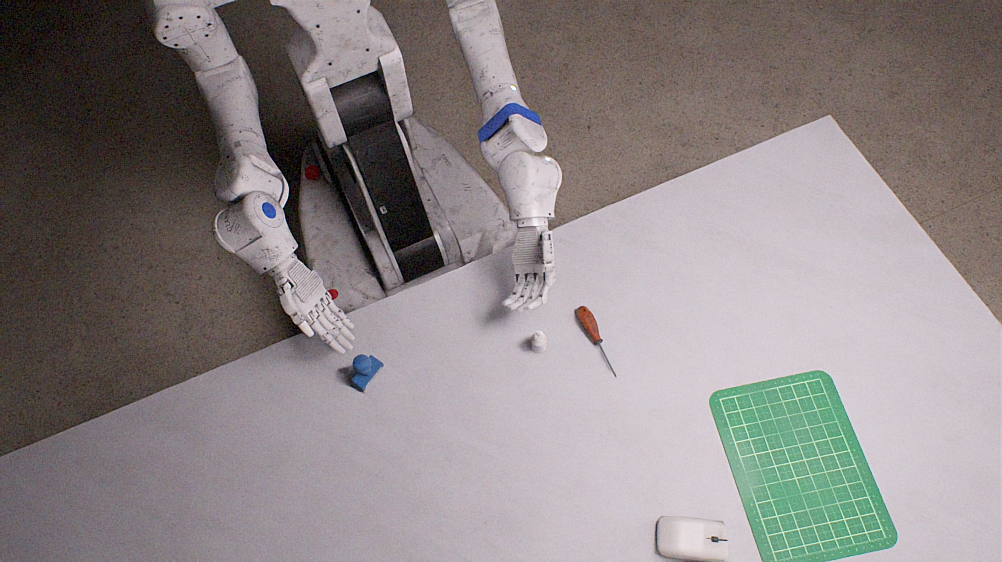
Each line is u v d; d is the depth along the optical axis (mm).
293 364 1397
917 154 2423
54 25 2815
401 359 1393
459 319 1422
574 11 2744
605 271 1453
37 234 2430
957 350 1357
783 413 1318
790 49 2627
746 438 1302
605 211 1510
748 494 1263
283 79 2664
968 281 2229
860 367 1351
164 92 2659
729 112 2524
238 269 2346
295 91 2638
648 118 2528
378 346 1406
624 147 2482
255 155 1283
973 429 1297
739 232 1477
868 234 1463
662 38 2672
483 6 1474
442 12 2768
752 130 2489
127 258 2379
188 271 2350
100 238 2414
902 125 2472
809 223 1479
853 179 1517
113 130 2597
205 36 1232
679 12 2720
